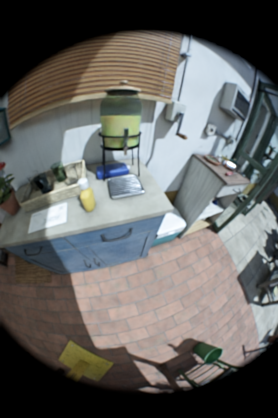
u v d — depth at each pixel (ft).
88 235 1.338
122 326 2.069
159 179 2.989
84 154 1.740
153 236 2.124
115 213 1.282
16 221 0.930
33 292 1.885
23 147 0.932
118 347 1.515
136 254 2.870
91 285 2.759
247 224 5.223
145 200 1.466
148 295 2.835
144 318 2.323
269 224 5.664
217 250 4.001
